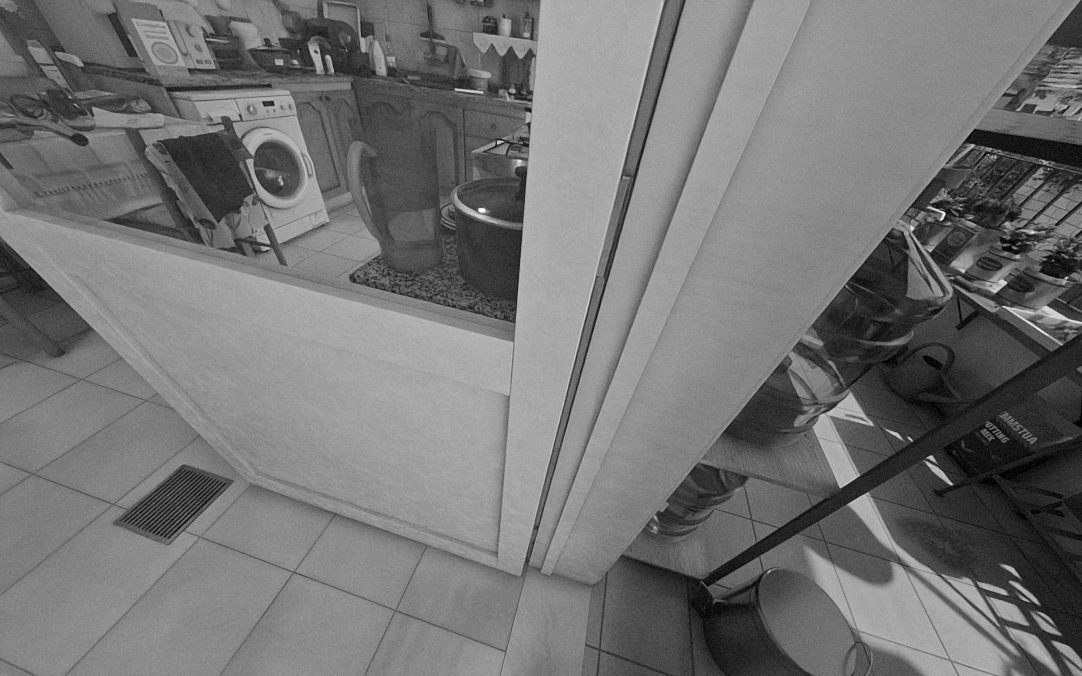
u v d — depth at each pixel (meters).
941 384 1.682
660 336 0.383
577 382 0.478
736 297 0.332
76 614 0.829
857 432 1.575
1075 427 1.255
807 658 0.693
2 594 0.841
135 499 1.033
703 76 0.238
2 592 0.844
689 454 0.501
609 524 0.711
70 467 1.081
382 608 0.902
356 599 0.910
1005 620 1.047
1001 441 1.363
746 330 0.351
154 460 1.126
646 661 0.880
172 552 0.944
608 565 0.857
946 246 1.877
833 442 1.513
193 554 0.945
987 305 1.511
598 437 0.515
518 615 0.923
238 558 0.950
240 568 0.933
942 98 0.216
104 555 0.922
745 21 0.211
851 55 0.214
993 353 1.589
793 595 0.777
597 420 0.490
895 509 1.295
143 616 0.839
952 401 1.593
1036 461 1.300
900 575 1.113
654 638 0.918
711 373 0.398
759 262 0.306
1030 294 1.462
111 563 0.910
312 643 0.836
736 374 0.389
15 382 1.287
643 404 0.459
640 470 0.559
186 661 0.790
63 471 1.070
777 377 0.857
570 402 0.508
